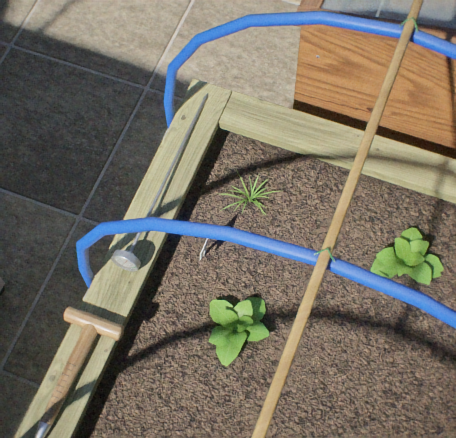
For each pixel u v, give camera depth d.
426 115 1.594
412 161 1.571
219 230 1.049
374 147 1.587
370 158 1.577
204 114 1.632
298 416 1.418
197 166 1.583
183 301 1.518
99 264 2.117
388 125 1.673
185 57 1.421
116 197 2.204
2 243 2.150
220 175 1.636
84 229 2.164
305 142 1.596
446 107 1.548
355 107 1.662
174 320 1.501
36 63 2.413
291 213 1.594
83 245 1.297
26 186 2.226
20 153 2.274
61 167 2.251
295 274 1.537
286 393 1.436
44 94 2.362
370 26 1.172
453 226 1.574
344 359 1.460
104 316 1.445
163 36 2.446
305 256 1.008
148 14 2.486
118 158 2.259
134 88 2.364
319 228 1.578
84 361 1.409
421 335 1.476
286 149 1.660
